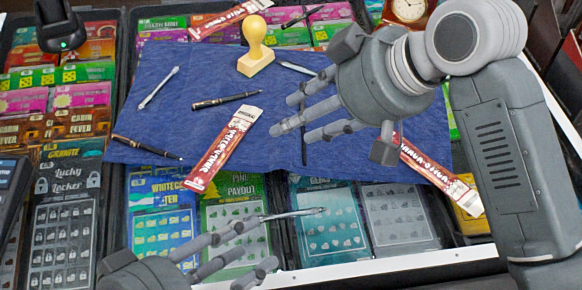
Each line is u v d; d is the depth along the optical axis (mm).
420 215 804
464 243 735
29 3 2156
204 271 630
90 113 913
